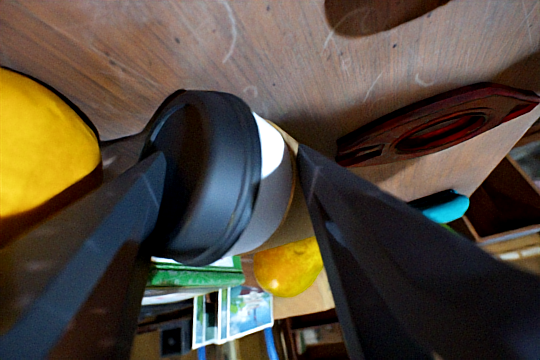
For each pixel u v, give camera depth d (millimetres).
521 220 1764
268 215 76
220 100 74
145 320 3471
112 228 54
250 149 67
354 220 52
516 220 1824
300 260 236
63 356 54
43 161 60
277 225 85
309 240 237
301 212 91
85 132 76
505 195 1825
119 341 57
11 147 55
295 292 248
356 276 64
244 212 66
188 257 72
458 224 1751
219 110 68
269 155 74
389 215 51
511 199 1774
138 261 65
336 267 65
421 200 285
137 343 3387
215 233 66
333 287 68
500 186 1838
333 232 69
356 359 59
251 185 66
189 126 77
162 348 2687
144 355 3254
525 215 1695
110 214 53
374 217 50
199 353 818
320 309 431
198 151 70
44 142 61
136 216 64
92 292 60
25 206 57
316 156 75
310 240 236
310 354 2306
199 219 61
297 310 451
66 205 66
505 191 1803
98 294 60
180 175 74
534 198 1537
